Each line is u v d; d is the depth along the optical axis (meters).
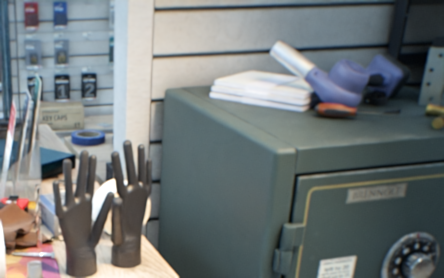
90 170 1.174
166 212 1.637
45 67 4.000
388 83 1.418
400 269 1.301
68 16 3.909
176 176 1.546
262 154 1.155
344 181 1.175
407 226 1.259
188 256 1.537
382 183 1.199
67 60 3.962
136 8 1.485
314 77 1.329
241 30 1.572
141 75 1.554
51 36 3.928
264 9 1.566
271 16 1.577
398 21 1.631
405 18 1.649
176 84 1.587
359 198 1.199
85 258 1.213
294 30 1.608
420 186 1.226
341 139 1.169
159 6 1.496
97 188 1.656
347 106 1.314
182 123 1.474
